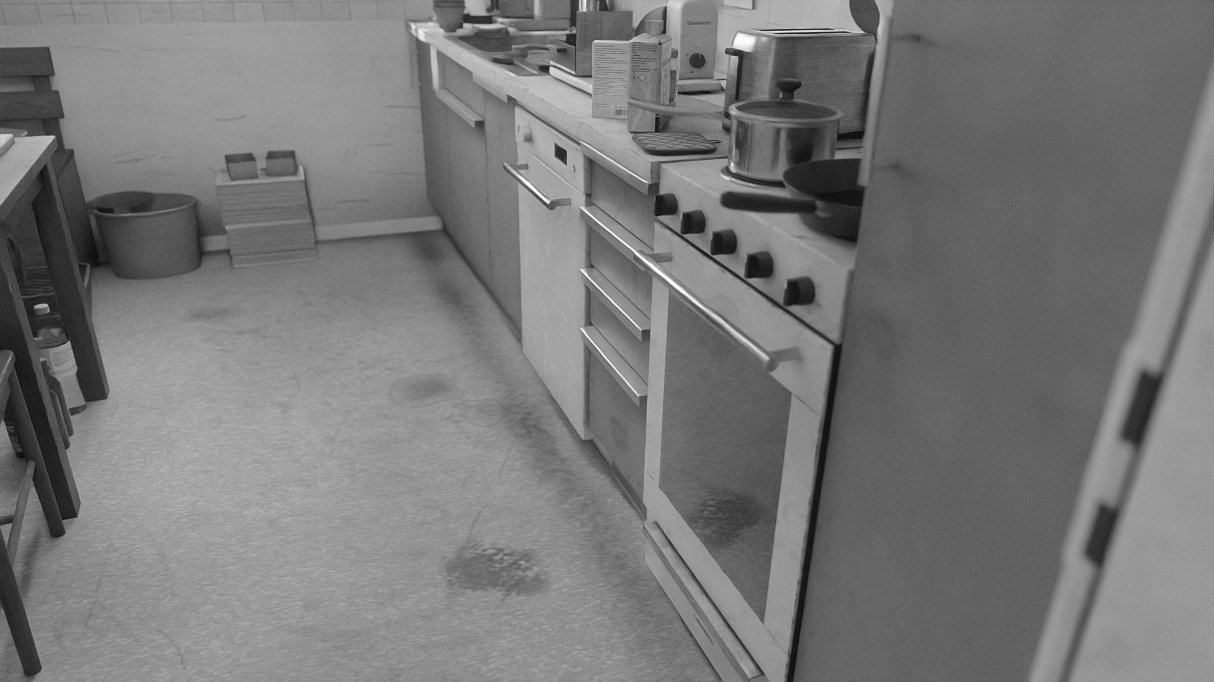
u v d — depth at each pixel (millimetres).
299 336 2954
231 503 2102
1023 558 853
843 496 1129
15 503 2084
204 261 3582
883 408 1025
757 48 1576
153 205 3509
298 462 2267
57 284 2371
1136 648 461
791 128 1323
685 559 1626
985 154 826
